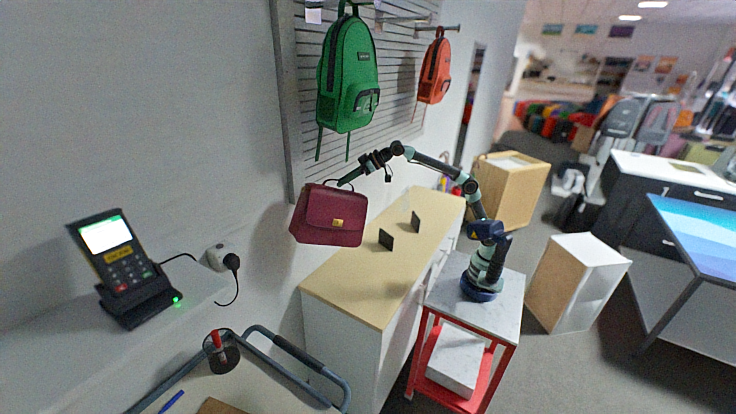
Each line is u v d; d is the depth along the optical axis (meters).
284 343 0.912
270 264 1.058
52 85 0.467
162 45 0.580
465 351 1.558
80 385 0.434
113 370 0.470
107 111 0.535
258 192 0.909
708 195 2.414
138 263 0.543
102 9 0.492
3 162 0.446
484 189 2.931
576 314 1.991
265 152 0.887
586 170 4.405
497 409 1.609
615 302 2.392
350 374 1.332
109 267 0.507
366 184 1.550
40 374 0.444
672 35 10.803
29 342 0.487
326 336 1.302
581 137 6.330
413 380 1.478
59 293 0.551
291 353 0.893
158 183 0.647
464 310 1.190
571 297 1.874
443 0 1.739
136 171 0.604
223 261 0.804
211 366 0.825
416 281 1.349
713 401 1.723
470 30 2.406
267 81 0.820
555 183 4.481
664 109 3.139
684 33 10.638
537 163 2.979
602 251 1.898
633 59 11.174
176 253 0.708
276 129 0.899
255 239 0.956
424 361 1.599
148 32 0.555
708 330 1.906
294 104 0.894
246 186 0.862
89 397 0.650
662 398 1.720
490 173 2.826
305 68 0.906
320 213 0.938
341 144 1.181
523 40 13.098
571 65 12.598
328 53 0.768
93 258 0.492
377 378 1.231
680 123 6.592
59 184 0.507
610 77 12.118
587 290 1.870
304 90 0.929
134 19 0.531
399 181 1.973
